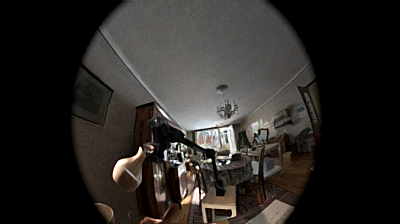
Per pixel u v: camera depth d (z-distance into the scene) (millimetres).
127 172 144
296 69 1096
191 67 1406
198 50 1098
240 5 446
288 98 1827
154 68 1251
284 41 646
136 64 1048
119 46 650
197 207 1177
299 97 1327
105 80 579
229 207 486
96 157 408
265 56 1084
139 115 1169
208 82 1856
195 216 933
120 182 121
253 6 404
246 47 1004
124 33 541
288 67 1147
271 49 903
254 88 2162
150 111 1170
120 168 138
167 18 596
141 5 357
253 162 2388
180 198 1231
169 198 1115
